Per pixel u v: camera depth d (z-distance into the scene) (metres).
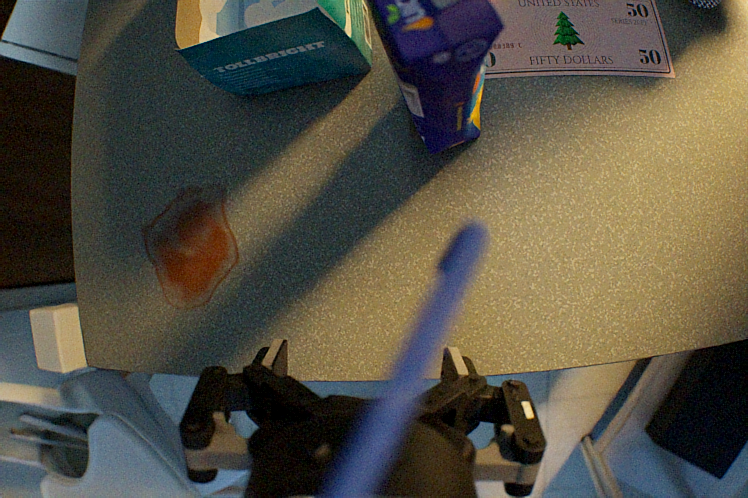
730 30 0.229
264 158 0.319
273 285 0.319
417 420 0.159
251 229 0.323
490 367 0.284
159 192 0.343
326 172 0.308
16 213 1.179
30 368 1.131
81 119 0.369
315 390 1.341
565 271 0.271
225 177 0.327
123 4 0.357
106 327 0.363
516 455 0.152
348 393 1.315
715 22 0.232
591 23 0.259
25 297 1.174
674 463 0.937
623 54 0.255
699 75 0.240
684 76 0.244
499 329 0.282
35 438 0.666
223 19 0.265
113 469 0.649
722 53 0.233
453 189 0.288
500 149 0.280
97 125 0.363
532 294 0.277
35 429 0.679
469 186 0.285
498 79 0.278
